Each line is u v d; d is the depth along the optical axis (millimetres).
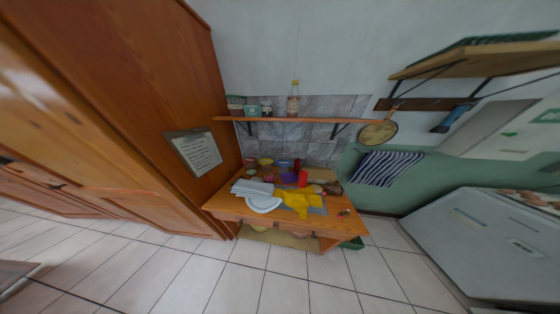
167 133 369
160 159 364
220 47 520
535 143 464
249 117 497
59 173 420
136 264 808
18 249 887
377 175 753
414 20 388
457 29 386
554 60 305
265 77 567
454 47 305
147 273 764
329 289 704
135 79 287
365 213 1231
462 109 477
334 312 622
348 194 1065
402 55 444
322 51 474
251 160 833
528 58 296
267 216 490
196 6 449
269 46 490
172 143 388
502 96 473
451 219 763
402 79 475
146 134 322
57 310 618
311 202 561
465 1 351
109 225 1082
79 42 210
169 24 343
